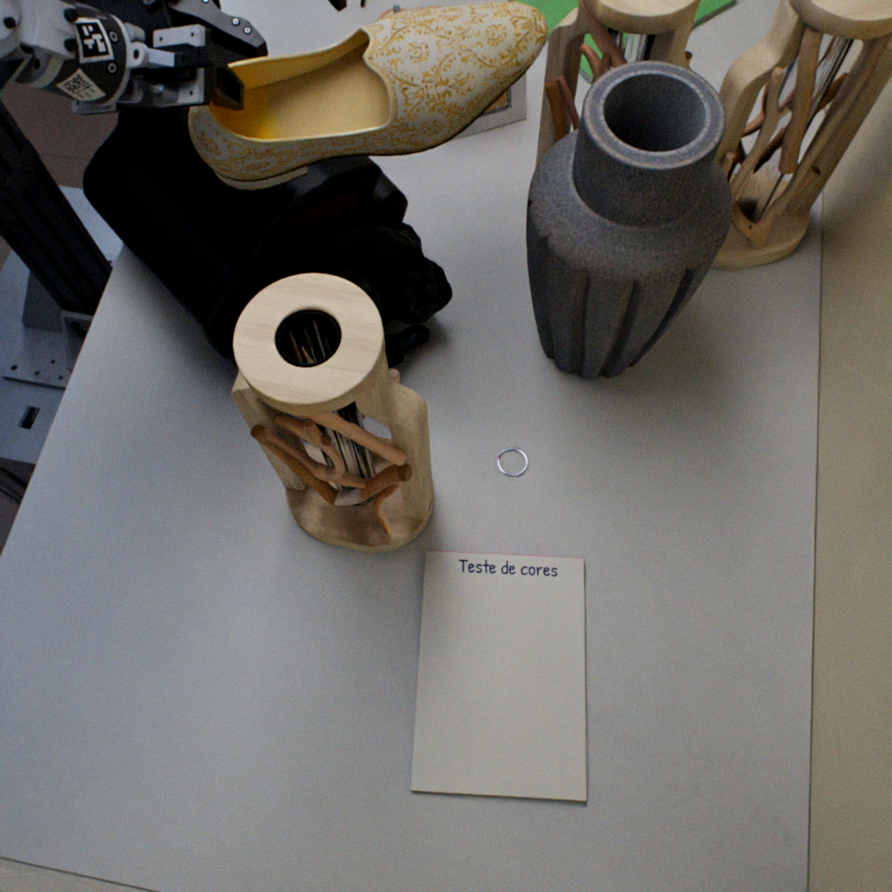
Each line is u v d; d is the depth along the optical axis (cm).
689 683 73.2
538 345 86.2
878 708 60.2
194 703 73.7
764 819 69.0
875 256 74.5
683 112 61.6
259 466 82.0
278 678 74.3
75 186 186.9
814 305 87.0
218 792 70.9
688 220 63.2
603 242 63.3
